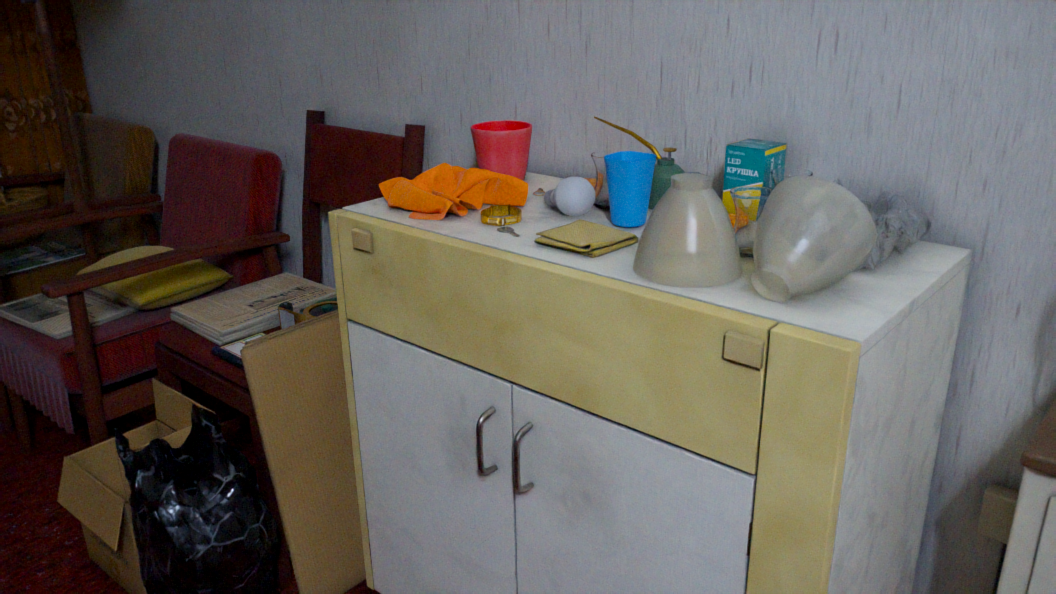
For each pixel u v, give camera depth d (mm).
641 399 1014
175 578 1444
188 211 2206
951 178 1108
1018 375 1121
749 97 1262
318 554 1636
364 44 1808
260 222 2040
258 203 2029
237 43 2129
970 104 1068
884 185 1167
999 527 1160
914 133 1122
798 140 1231
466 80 1638
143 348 1887
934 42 1076
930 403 1110
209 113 2316
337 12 1837
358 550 1706
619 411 1043
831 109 1186
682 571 1048
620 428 1051
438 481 1344
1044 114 1018
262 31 2043
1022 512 939
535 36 1497
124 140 2426
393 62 1763
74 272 2368
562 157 1533
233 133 2263
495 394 1191
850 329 864
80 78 2764
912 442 1084
